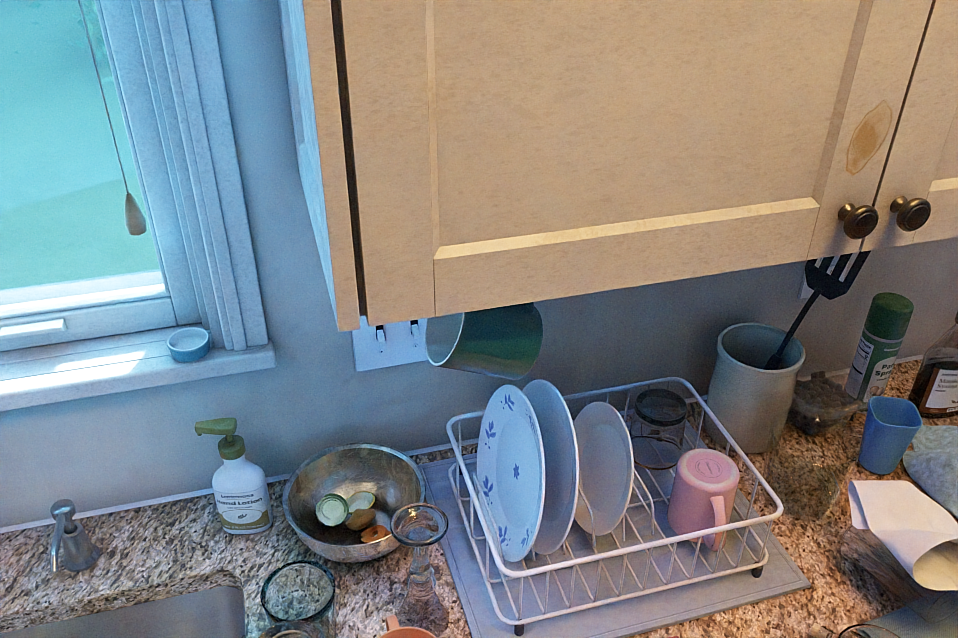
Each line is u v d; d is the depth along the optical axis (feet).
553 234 2.326
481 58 2.001
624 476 3.354
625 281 2.466
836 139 2.393
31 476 3.551
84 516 3.725
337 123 1.970
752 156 2.370
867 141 2.420
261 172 3.095
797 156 2.412
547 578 3.080
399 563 3.521
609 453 3.473
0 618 3.314
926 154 2.511
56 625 3.431
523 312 2.746
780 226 2.511
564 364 4.021
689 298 4.006
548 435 3.408
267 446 3.805
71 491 3.649
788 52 2.218
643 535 3.619
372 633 3.244
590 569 3.471
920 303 4.470
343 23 1.851
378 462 3.775
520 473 3.338
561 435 3.298
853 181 2.492
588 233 2.347
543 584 3.411
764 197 2.462
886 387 4.492
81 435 3.507
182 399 3.544
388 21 1.874
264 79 2.915
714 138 2.302
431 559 3.538
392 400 3.856
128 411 3.504
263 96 2.946
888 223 2.623
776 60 2.221
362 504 3.741
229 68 2.864
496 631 3.227
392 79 1.948
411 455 4.053
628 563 3.415
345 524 3.686
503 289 2.362
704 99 2.227
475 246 2.275
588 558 3.080
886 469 3.917
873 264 4.215
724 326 4.171
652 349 4.124
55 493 3.632
